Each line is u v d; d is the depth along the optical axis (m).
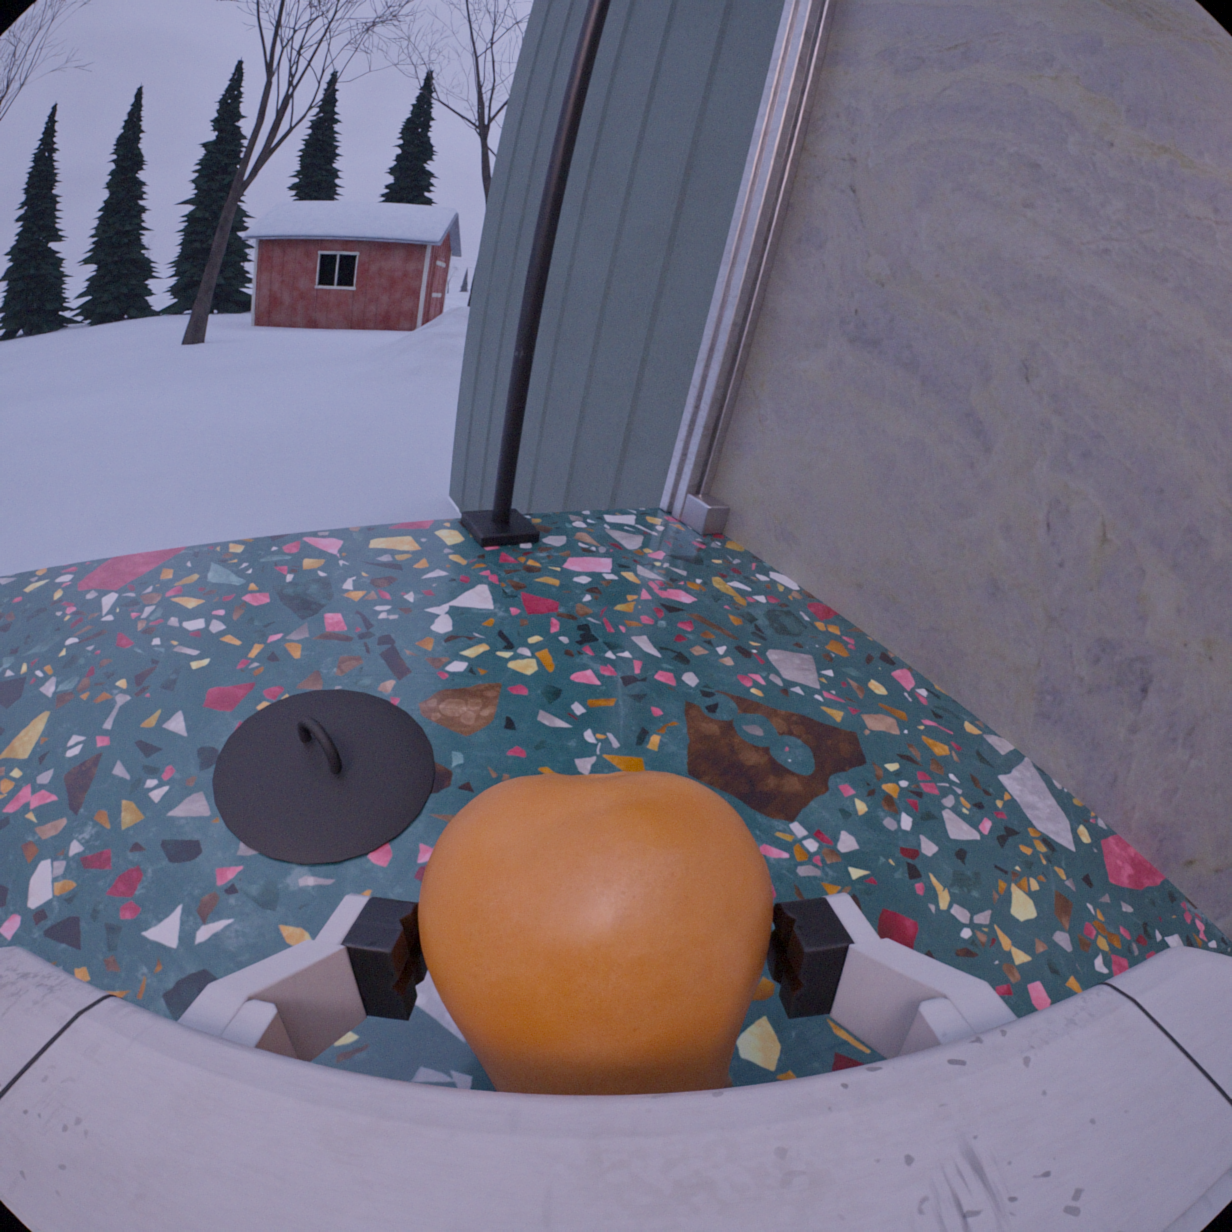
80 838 0.159
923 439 0.409
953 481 0.394
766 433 0.553
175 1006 0.125
